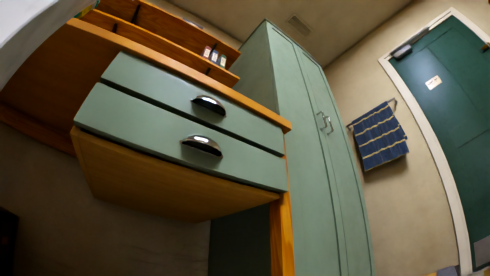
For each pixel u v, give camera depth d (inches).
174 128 14.53
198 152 15.00
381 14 63.15
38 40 3.30
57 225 19.24
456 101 36.41
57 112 20.30
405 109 52.41
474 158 28.89
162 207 24.59
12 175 15.71
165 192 18.53
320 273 21.12
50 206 19.57
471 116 31.35
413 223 39.97
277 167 20.17
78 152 11.83
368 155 57.44
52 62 13.30
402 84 54.47
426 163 42.17
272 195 19.02
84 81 16.55
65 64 14.05
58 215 20.04
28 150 19.37
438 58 42.81
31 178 18.51
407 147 46.25
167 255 29.33
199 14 70.36
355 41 78.03
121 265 23.55
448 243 28.61
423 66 48.29
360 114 68.34
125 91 13.44
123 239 25.91
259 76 41.69
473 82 30.86
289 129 24.71
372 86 66.44
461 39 33.80
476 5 24.02
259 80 40.97
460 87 35.27
